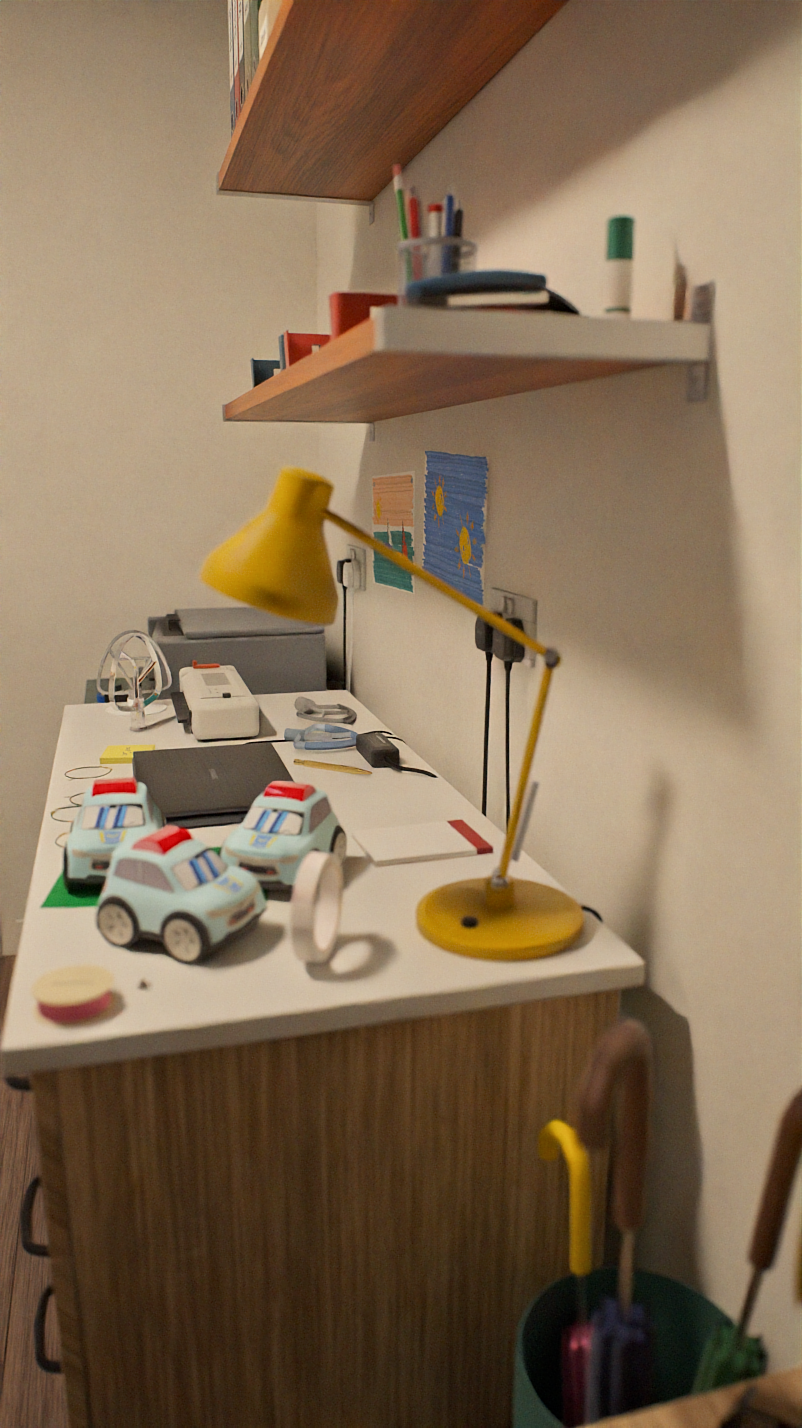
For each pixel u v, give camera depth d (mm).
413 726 1820
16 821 2488
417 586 1744
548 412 1186
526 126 1194
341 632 2359
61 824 1305
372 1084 903
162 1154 862
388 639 1953
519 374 1018
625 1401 728
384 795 1431
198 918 920
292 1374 952
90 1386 895
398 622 1876
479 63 1229
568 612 1167
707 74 837
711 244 849
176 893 935
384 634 1980
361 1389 979
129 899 949
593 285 1058
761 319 791
